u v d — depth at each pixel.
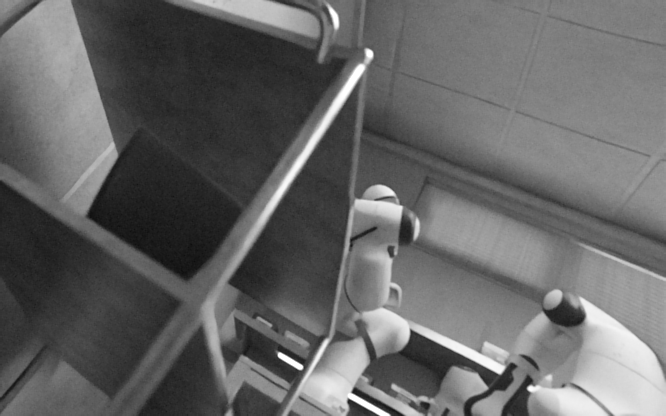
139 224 0.741
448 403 1.668
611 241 2.673
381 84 3.198
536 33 2.440
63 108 1.345
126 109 1.225
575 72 2.406
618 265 2.602
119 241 0.617
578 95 2.457
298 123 0.894
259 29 0.825
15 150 1.260
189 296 0.558
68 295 0.868
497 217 2.922
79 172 1.473
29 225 0.755
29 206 0.697
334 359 1.540
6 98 1.191
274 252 1.196
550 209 2.823
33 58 1.217
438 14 2.712
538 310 2.513
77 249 0.678
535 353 1.577
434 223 2.982
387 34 2.970
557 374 2.327
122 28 1.044
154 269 0.586
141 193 0.758
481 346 2.322
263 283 1.319
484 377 2.203
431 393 2.366
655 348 2.383
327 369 1.525
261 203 0.618
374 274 1.490
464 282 2.697
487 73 2.721
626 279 2.569
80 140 1.434
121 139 1.331
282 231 1.124
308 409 1.319
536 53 2.487
